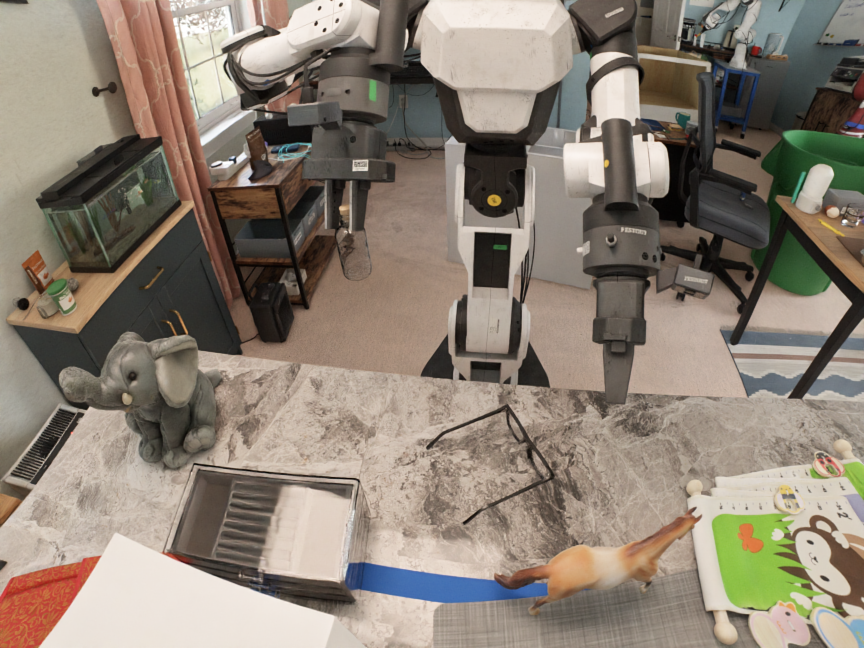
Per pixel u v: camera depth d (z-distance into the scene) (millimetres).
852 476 541
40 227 1190
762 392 1625
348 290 2319
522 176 977
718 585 454
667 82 3830
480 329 1098
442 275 2371
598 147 478
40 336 1094
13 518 583
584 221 491
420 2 734
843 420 638
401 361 1929
